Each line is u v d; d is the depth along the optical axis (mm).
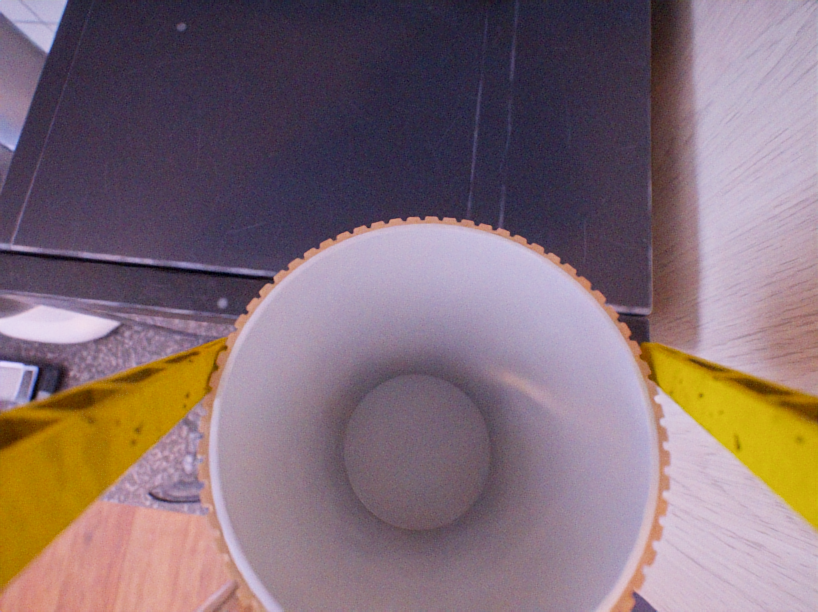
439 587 110
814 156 183
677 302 276
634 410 92
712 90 262
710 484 227
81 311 338
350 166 278
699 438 240
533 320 122
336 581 97
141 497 499
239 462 93
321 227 270
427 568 125
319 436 154
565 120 276
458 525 165
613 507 90
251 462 98
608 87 280
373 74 293
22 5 525
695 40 287
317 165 280
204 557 1323
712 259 245
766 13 222
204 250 271
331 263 109
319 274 109
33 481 52
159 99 298
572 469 114
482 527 147
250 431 101
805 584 167
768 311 200
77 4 321
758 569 190
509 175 270
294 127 287
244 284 266
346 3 307
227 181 281
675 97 306
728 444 71
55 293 272
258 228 272
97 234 278
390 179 274
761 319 204
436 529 171
